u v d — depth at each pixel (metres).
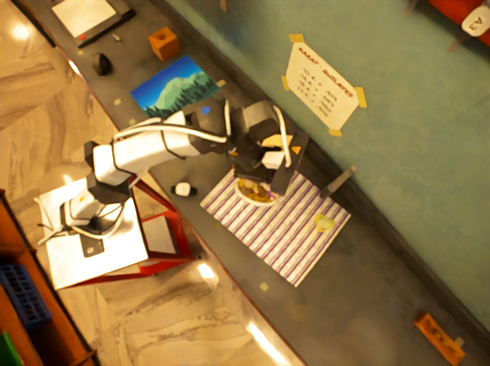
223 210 0.791
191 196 0.807
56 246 0.754
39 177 1.771
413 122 0.436
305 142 0.484
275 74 0.703
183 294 1.572
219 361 1.468
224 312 1.545
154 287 1.581
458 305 0.653
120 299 1.559
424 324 0.693
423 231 0.607
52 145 1.838
